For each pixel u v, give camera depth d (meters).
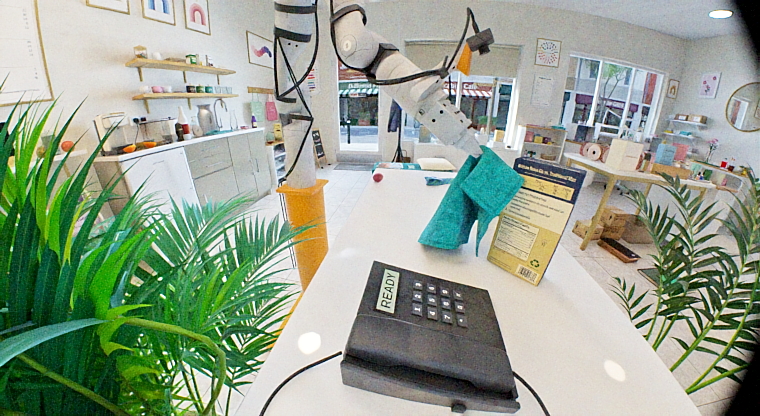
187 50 1.740
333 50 3.568
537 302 0.285
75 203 0.134
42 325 0.101
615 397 0.141
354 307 0.305
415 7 3.000
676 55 1.998
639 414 0.117
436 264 0.389
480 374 0.163
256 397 0.185
